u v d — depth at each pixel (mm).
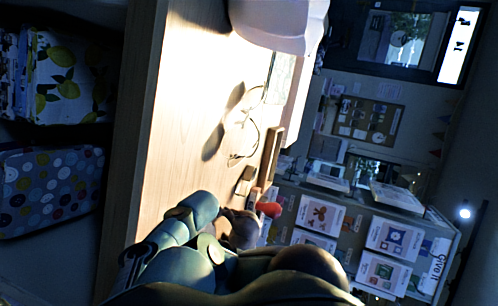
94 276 333
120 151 197
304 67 686
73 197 394
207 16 228
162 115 201
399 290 990
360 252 1071
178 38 197
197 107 249
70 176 380
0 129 358
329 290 54
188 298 58
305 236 1077
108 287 214
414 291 985
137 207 202
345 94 3981
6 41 303
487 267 2348
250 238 364
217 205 177
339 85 3894
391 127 3830
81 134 477
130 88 188
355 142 4006
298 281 56
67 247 374
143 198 203
